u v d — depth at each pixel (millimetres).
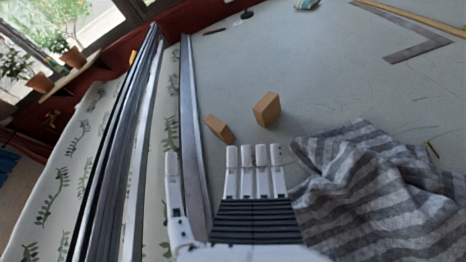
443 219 174
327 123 380
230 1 1008
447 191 222
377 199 242
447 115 283
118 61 1125
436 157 255
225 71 650
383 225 220
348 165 252
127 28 1006
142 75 596
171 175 181
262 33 732
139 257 301
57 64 960
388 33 469
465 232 166
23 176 1241
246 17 887
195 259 58
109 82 1100
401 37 440
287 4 842
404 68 380
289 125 416
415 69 366
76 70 954
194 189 370
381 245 221
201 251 69
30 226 481
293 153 363
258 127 446
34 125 1315
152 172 487
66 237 460
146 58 663
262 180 194
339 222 250
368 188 250
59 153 685
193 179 386
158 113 653
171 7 960
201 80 674
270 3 928
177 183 175
